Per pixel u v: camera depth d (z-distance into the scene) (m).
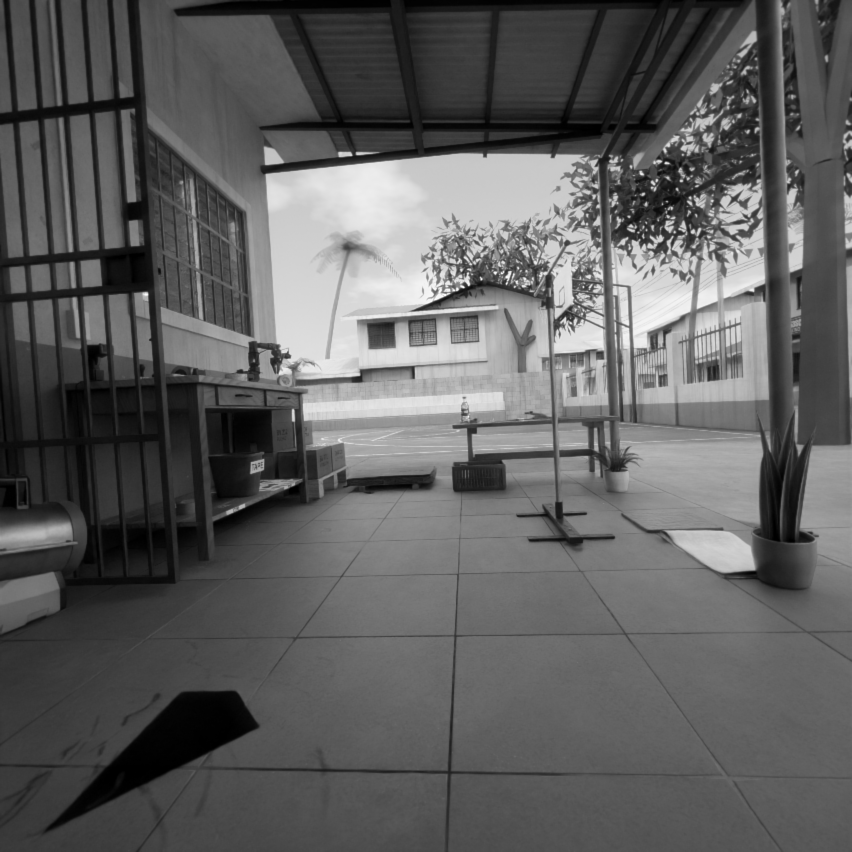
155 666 0.995
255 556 1.764
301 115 3.640
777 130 1.619
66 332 1.830
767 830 0.546
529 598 1.240
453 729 0.748
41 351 1.717
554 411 1.940
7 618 1.177
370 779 0.654
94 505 1.476
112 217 2.108
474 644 1.014
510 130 3.592
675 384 8.667
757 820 0.560
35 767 0.715
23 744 0.769
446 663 0.944
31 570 1.250
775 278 1.644
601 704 0.789
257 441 2.970
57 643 1.129
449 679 0.887
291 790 0.643
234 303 3.457
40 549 1.253
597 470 3.500
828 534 1.647
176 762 0.708
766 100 1.633
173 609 1.299
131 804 0.634
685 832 0.549
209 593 1.407
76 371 1.867
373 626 1.127
